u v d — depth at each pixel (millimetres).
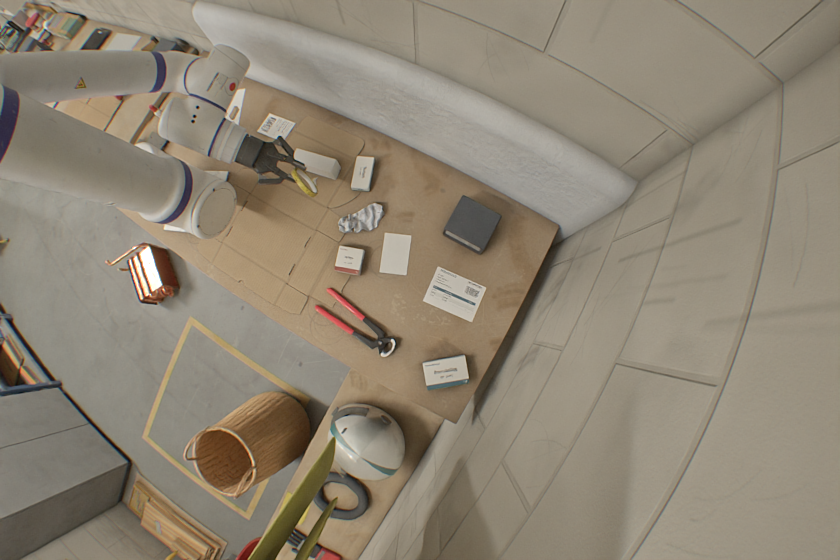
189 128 618
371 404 1357
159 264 1743
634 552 225
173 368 1799
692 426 252
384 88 749
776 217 247
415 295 951
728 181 348
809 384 157
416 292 952
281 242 961
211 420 1771
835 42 183
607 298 564
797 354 177
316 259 957
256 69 933
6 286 1838
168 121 590
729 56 300
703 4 264
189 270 1860
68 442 1413
